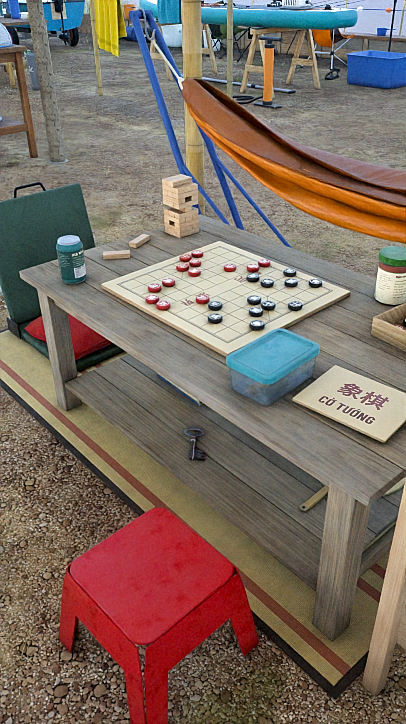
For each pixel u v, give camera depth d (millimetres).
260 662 1259
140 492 1666
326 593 1237
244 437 1673
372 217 2035
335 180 2115
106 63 9198
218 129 2436
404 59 6806
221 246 1864
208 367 1328
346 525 1109
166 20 5584
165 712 1134
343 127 5334
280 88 7065
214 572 1170
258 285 1633
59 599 1394
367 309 1536
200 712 1177
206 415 1758
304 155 2365
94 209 3643
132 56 9861
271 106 6089
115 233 3308
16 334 2370
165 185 1917
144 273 1710
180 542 1232
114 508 1626
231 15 5073
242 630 1238
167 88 7210
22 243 2344
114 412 1779
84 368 2188
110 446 1829
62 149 4508
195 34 2950
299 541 1369
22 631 1328
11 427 1922
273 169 2271
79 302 1598
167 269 1730
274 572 1439
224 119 2433
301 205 2215
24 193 3929
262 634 1312
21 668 1258
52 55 10178
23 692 1216
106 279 1712
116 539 1242
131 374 1943
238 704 1189
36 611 1369
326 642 1288
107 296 1624
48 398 2039
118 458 1783
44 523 1586
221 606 1165
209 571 1172
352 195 2040
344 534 1123
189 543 1230
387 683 1218
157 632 1067
